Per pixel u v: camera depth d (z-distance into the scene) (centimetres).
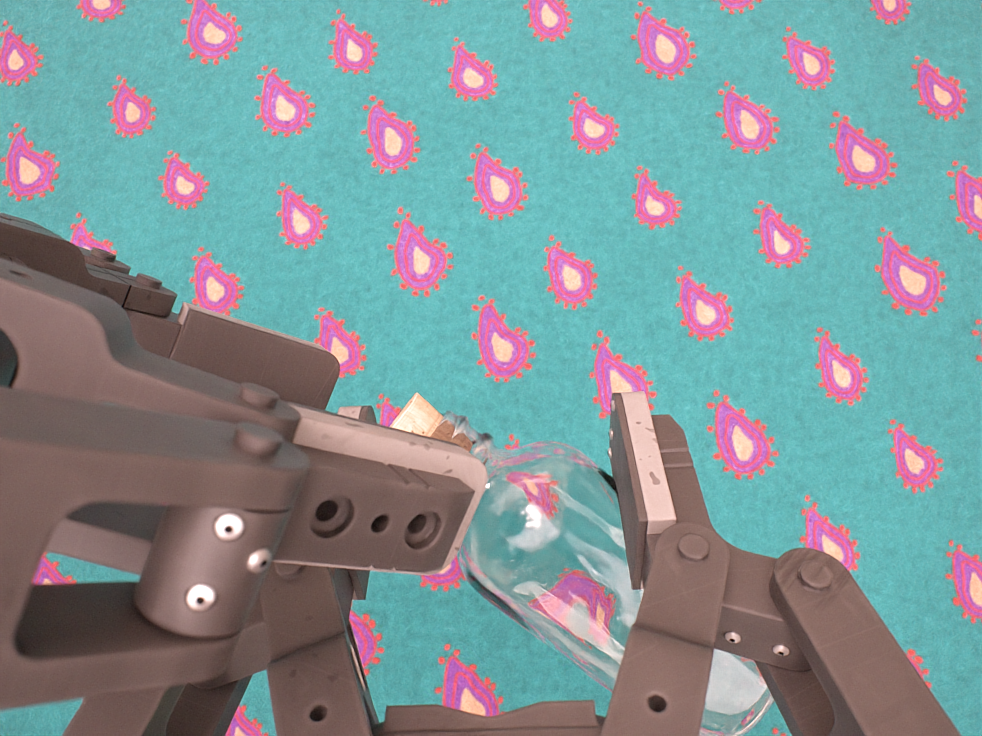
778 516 33.7
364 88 38.1
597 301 35.8
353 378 35.2
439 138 37.5
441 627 32.9
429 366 35.2
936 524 33.5
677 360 35.1
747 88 37.9
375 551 10.4
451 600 33.1
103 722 10.5
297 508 9.4
